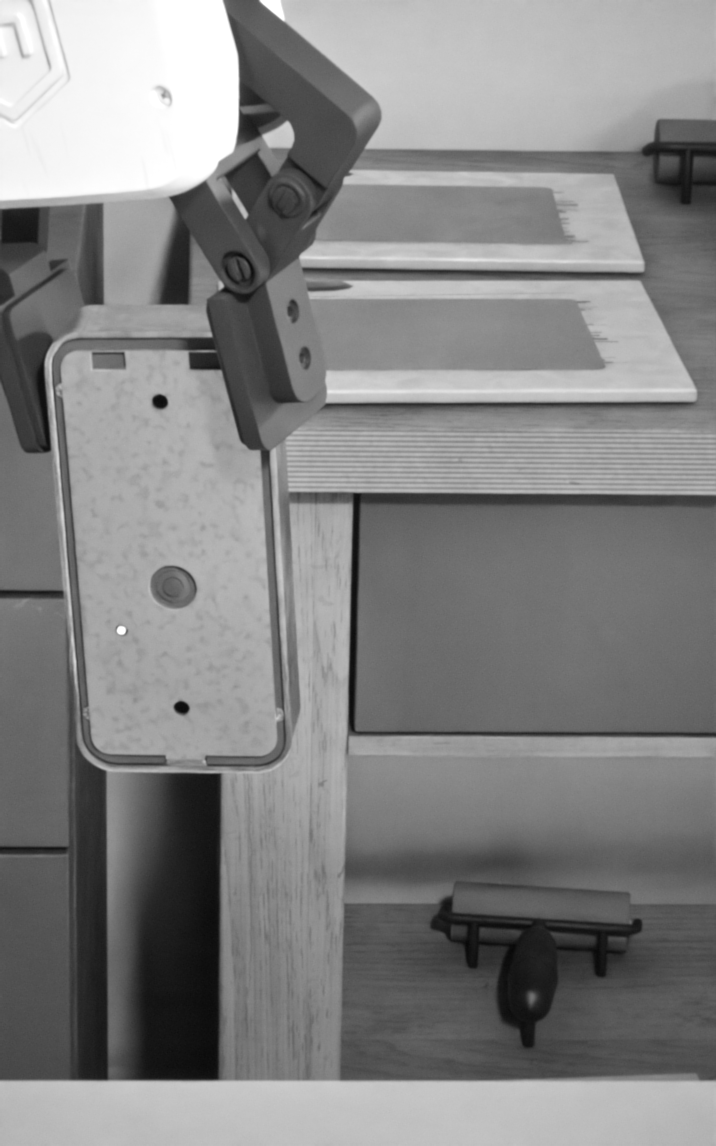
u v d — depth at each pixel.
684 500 1.844
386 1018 2.341
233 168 0.802
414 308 1.953
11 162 0.799
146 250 2.349
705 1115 0.936
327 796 1.900
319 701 1.879
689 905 2.507
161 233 2.345
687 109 2.326
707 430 1.800
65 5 0.772
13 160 0.799
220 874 1.918
